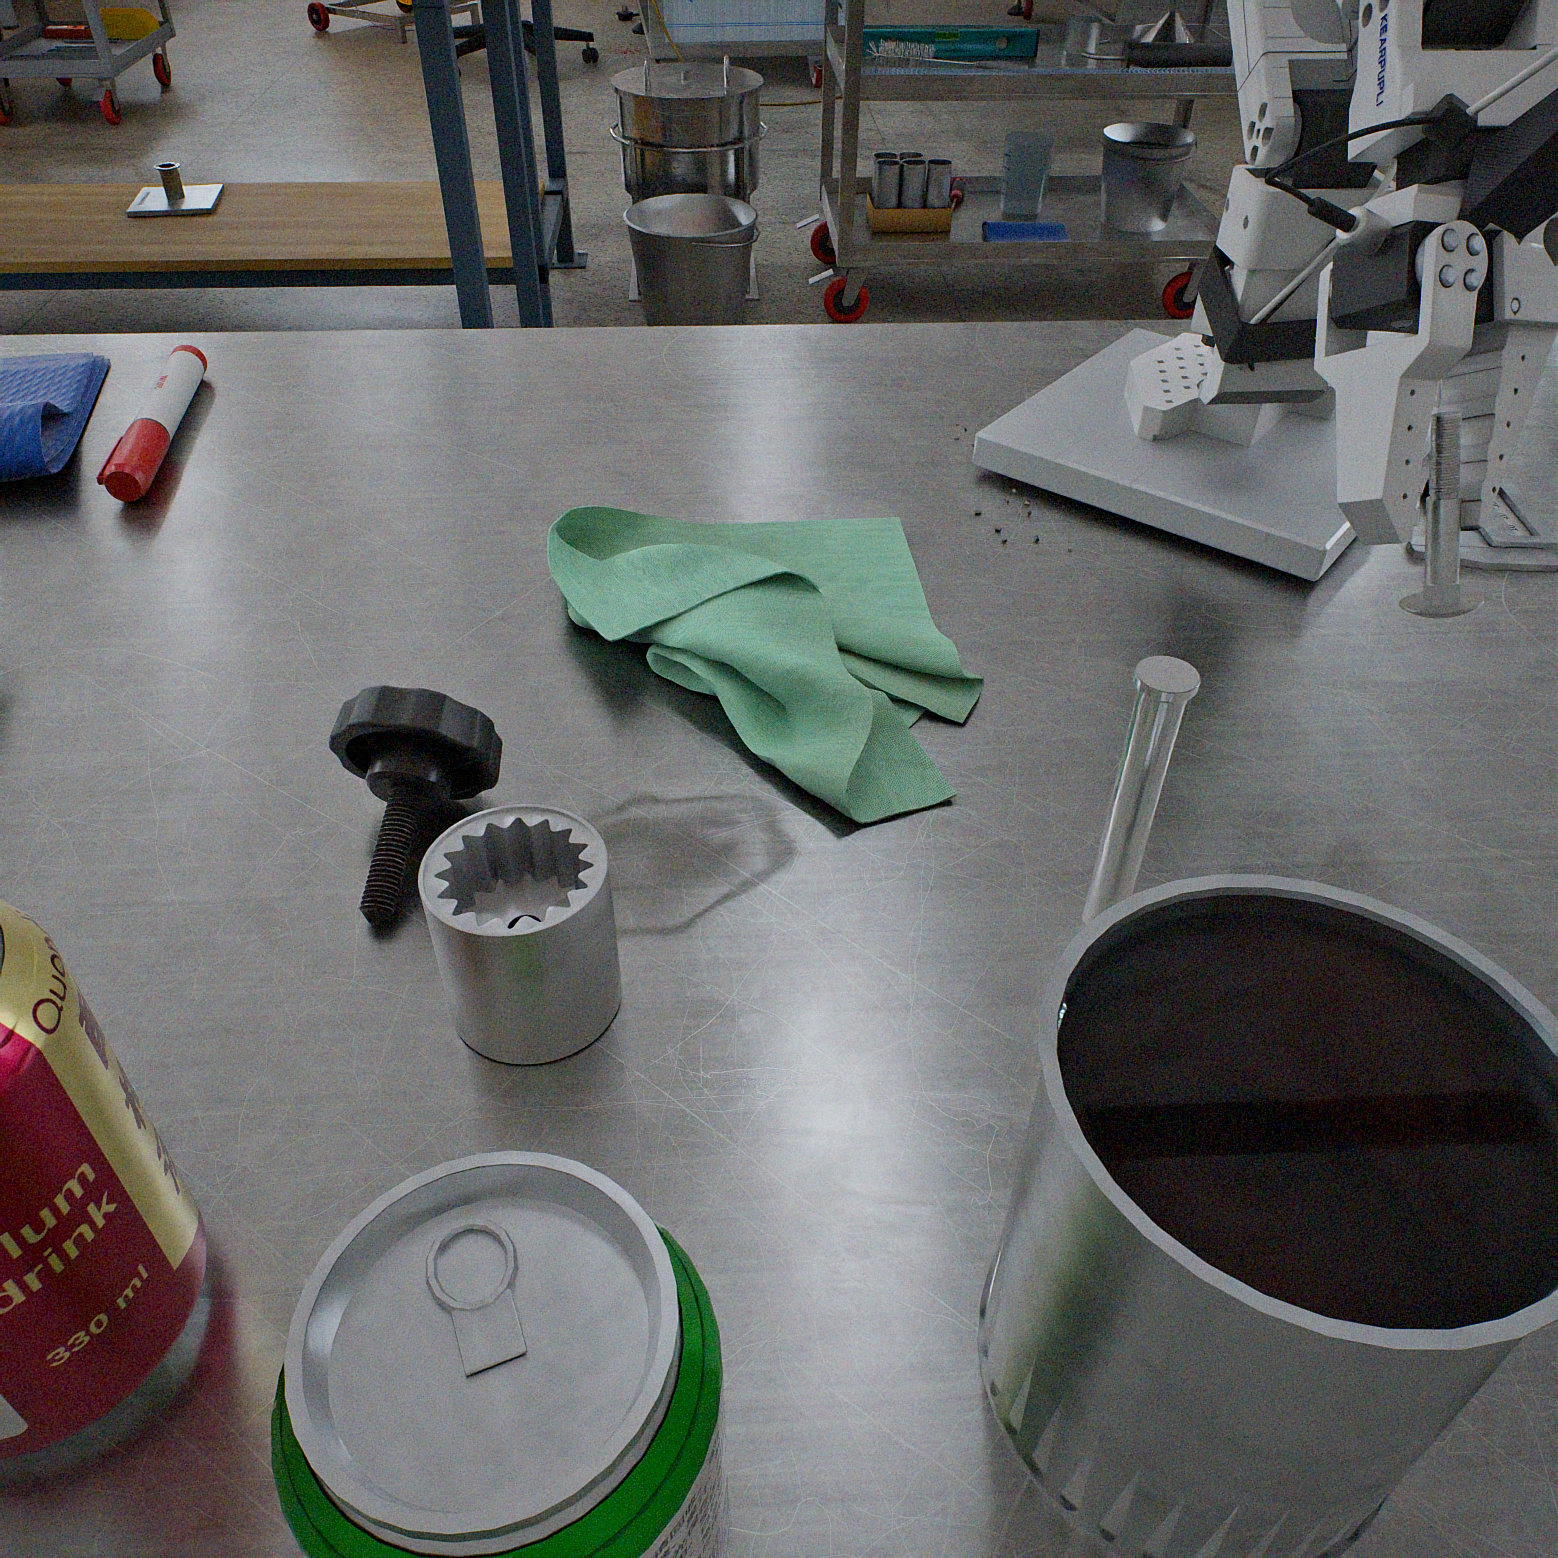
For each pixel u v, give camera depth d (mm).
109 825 389
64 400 604
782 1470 250
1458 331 367
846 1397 261
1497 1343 169
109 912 362
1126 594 493
